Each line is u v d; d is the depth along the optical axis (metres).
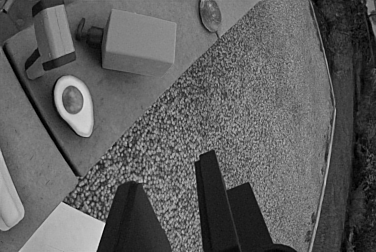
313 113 3.401
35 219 0.356
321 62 4.269
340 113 5.522
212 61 1.565
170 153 1.239
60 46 0.283
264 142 2.043
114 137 0.490
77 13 0.438
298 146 2.740
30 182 0.357
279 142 2.296
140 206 0.076
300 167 2.759
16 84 0.349
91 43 0.430
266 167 2.044
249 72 1.934
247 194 0.068
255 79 2.004
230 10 0.875
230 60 1.731
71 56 0.296
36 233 0.721
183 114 1.330
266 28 2.304
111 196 0.975
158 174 1.171
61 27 0.280
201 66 1.476
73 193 0.854
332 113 4.699
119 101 0.505
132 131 1.079
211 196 0.059
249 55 1.962
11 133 0.339
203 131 1.445
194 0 0.718
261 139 2.003
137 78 0.543
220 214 0.053
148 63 0.452
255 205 0.063
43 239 0.737
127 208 0.070
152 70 0.482
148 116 1.152
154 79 0.580
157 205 1.151
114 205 0.072
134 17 0.434
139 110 0.542
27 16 0.829
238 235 0.057
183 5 0.678
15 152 0.342
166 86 0.608
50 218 0.766
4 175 0.298
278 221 2.195
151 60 0.441
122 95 0.511
